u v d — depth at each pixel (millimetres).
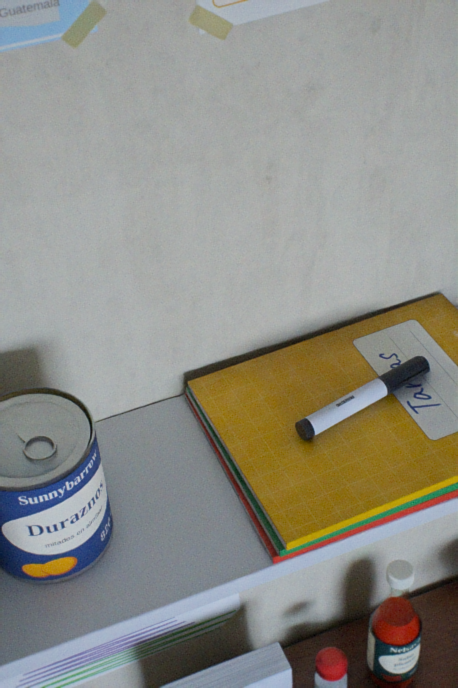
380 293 1024
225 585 850
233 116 837
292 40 815
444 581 1410
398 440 914
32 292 869
